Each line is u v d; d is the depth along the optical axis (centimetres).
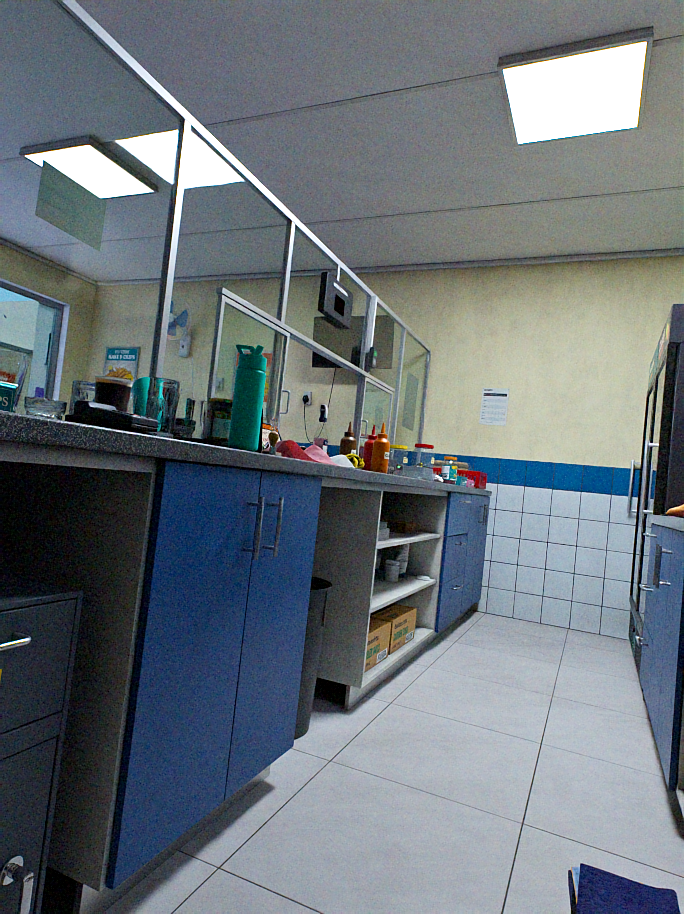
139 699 110.8
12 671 92.5
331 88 284.1
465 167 339.6
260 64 273.0
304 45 258.3
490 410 460.6
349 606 232.4
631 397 422.1
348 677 230.2
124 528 113.3
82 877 110.4
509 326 460.6
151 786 116.1
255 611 146.6
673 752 172.0
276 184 382.4
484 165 335.6
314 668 204.5
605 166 325.0
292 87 286.4
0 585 101.3
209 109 311.0
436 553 331.5
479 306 471.3
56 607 99.0
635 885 137.8
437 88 276.3
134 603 110.9
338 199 393.5
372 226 428.9
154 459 112.0
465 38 244.9
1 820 93.4
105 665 112.4
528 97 269.9
